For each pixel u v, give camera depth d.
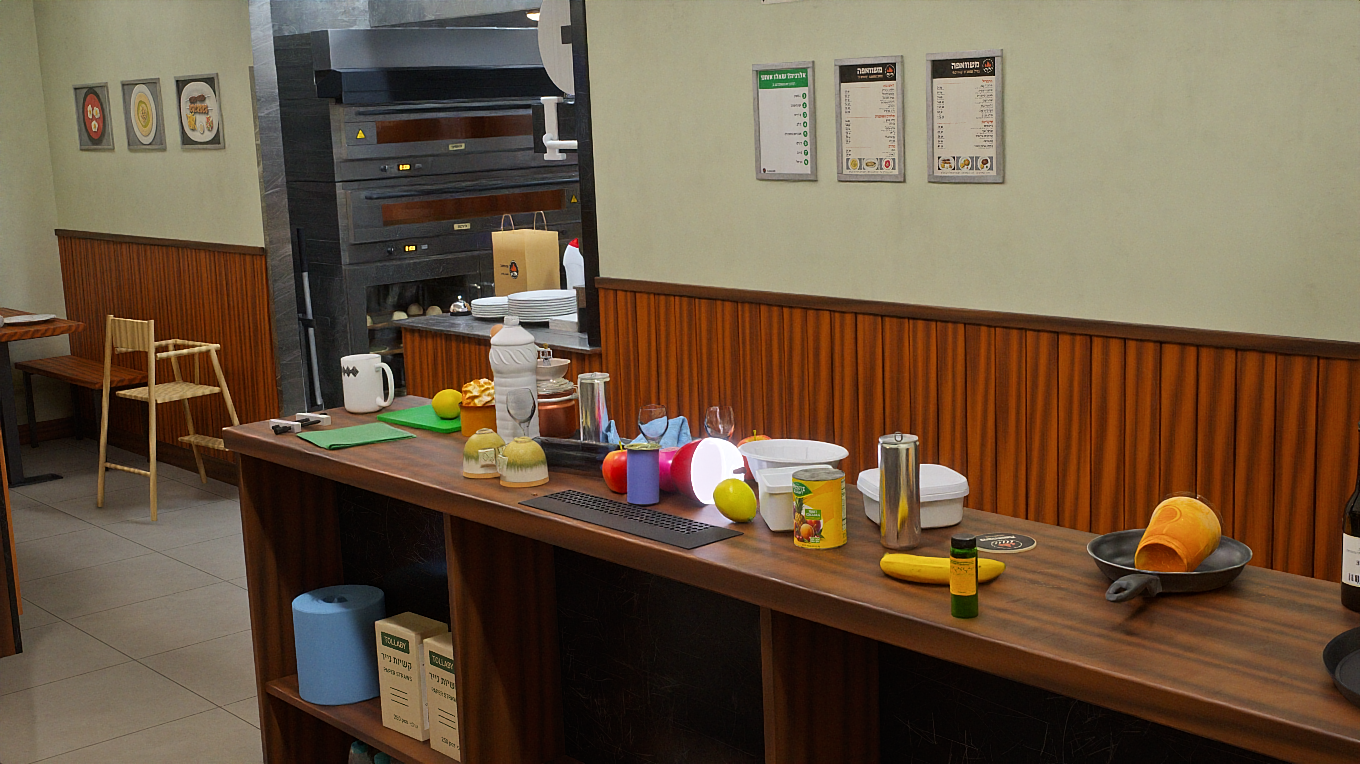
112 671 5.093
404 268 7.415
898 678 2.355
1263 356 3.554
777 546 2.326
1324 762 1.605
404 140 8.302
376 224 7.283
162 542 6.610
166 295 7.825
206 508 7.149
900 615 2.007
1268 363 3.548
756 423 4.812
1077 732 2.126
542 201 8.333
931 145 4.160
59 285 8.790
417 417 3.356
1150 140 3.697
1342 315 3.418
